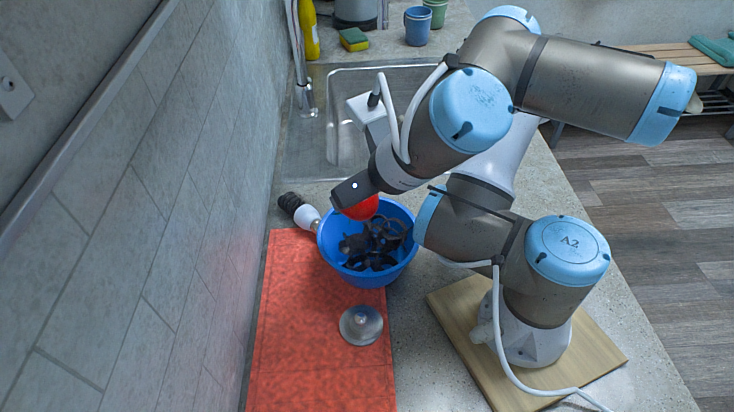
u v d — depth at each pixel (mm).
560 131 2189
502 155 498
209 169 485
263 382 559
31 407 210
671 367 560
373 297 644
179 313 384
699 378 1412
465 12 1395
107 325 276
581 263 423
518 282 466
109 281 281
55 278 232
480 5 2005
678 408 525
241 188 614
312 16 1101
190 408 396
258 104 757
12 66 211
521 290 474
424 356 581
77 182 254
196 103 456
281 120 989
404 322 618
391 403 536
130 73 323
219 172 519
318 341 597
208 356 448
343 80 1175
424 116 309
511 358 547
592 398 518
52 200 233
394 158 368
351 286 659
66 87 259
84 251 257
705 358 1459
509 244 463
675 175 2105
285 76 1088
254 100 727
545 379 541
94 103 273
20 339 206
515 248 460
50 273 228
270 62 894
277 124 934
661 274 1702
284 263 694
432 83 322
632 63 297
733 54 1934
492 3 2001
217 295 487
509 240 464
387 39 1272
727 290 1642
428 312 628
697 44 2090
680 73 286
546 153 877
